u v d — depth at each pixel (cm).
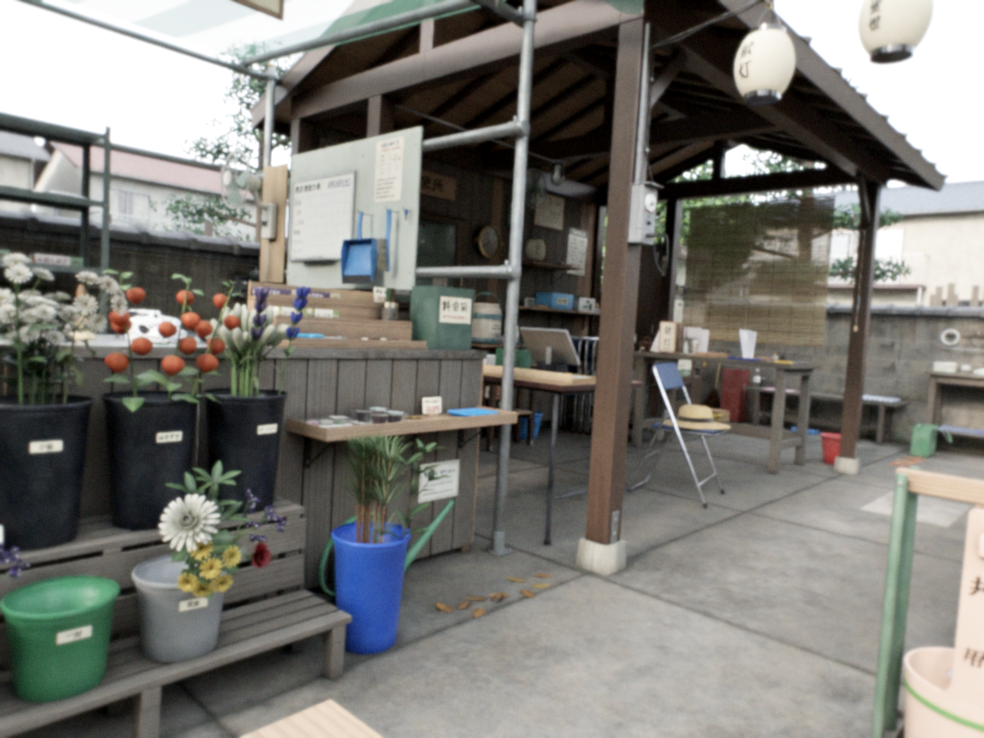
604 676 193.5
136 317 213.3
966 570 107.7
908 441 691.4
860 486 472.8
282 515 196.3
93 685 144.2
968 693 108.9
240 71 409.0
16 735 152.5
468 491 288.4
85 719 159.8
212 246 406.0
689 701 183.0
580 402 678.4
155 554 170.4
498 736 162.5
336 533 205.8
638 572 278.7
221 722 162.0
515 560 284.4
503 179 571.9
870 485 478.1
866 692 193.1
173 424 173.1
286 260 438.2
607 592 255.5
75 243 358.8
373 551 194.1
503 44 311.4
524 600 243.6
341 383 237.7
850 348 516.6
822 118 409.8
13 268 139.0
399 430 228.9
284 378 221.6
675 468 498.1
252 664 188.9
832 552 320.3
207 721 162.4
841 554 318.0
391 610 200.3
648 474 471.6
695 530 343.2
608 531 275.5
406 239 321.5
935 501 439.8
